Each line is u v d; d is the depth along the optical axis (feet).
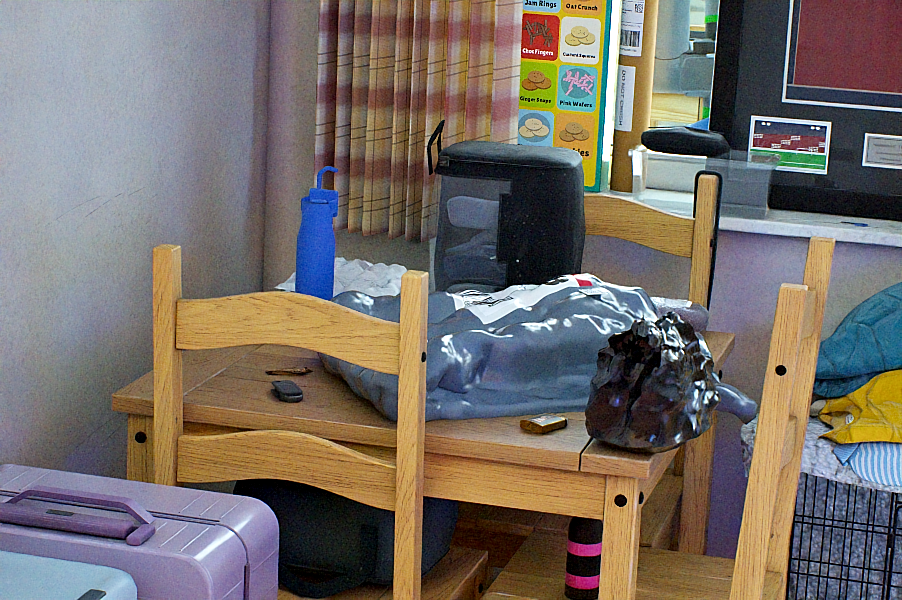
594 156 13.900
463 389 10.572
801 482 13.649
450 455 10.272
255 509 9.869
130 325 12.325
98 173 11.682
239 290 13.985
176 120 12.660
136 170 12.173
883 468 11.329
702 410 10.240
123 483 10.086
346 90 13.631
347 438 10.314
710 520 13.905
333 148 13.847
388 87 13.599
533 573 11.246
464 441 10.155
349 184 13.661
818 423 12.030
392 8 13.491
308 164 14.145
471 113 13.332
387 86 13.587
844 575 13.678
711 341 12.232
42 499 9.787
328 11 13.535
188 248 13.055
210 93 13.132
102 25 11.531
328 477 10.180
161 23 12.294
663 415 9.937
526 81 13.936
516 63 13.396
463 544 12.178
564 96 13.880
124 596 8.930
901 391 11.839
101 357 11.981
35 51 10.799
